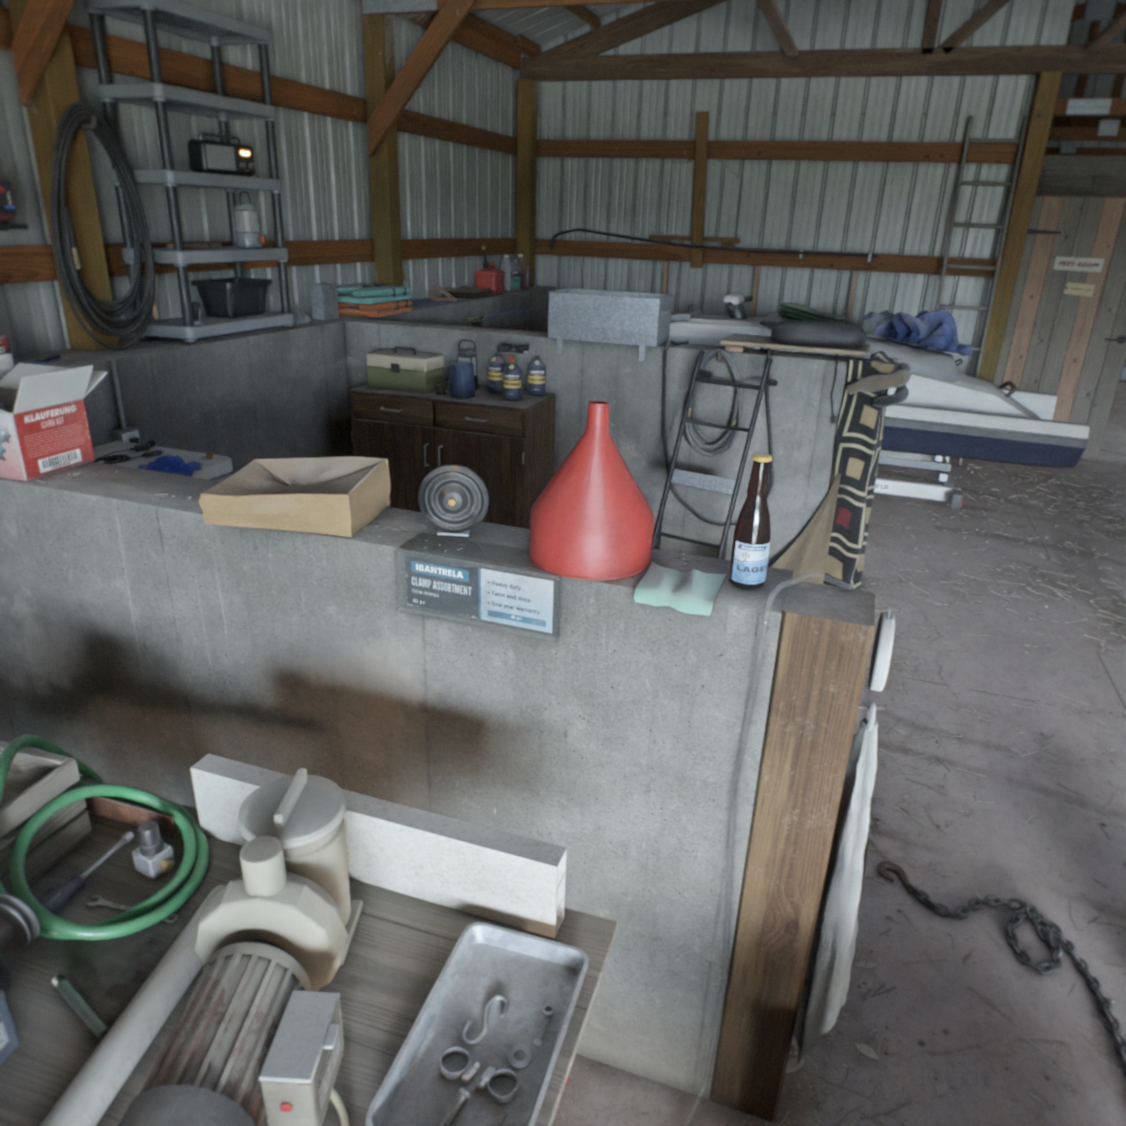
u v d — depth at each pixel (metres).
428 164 6.087
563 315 4.264
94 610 1.877
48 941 1.126
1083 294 6.710
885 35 6.312
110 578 1.822
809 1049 1.593
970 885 2.373
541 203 7.625
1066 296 6.775
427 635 1.580
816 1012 1.567
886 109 6.476
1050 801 2.740
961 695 3.358
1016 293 6.953
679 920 1.617
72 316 3.461
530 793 1.631
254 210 4.047
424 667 1.609
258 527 1.594
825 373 3.979
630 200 7.355
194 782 1.294
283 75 4.527
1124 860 2.488
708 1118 1.725
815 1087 1.795
